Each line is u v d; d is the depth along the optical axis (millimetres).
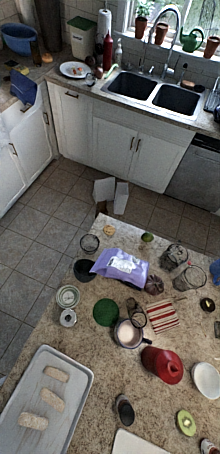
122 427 608
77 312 751
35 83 1510
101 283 816
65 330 717
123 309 773
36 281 1673
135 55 1768
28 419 584
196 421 633
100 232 936
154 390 657
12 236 1857
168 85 1733
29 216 1984
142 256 895
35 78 1565
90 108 1680
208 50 1549
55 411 608
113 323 741
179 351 720
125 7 1573
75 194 2180
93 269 763
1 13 1770
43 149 2021
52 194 2150
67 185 2233
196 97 1715
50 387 633
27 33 1718
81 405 610
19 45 1592
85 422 605
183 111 1840
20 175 1835
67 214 2040
